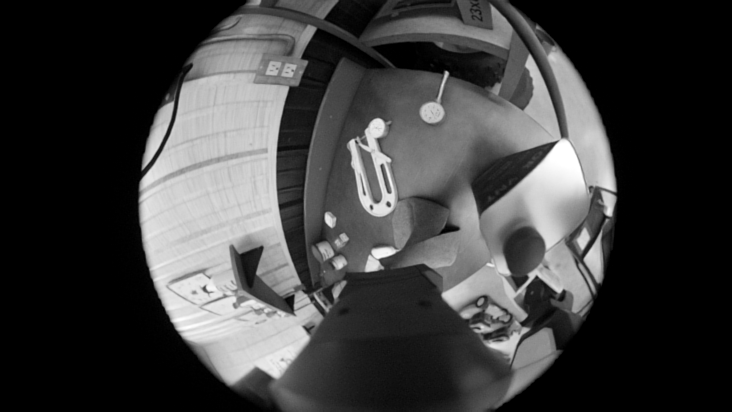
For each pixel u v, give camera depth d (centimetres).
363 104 31.8
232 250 23.2
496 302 71.8
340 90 28.1
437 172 25.4
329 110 31.1
